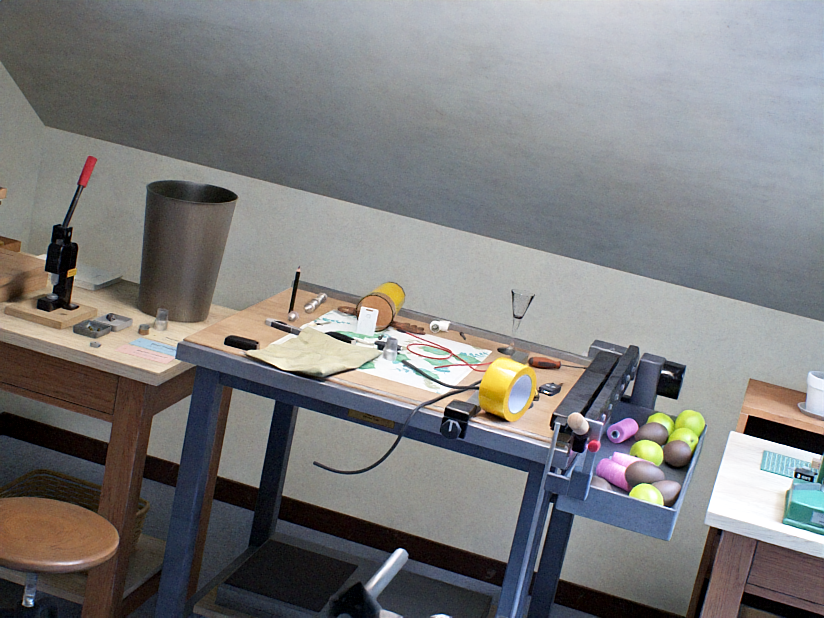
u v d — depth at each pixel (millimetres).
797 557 2909
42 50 4111
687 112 3312
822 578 2903
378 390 3010
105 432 4743
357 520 4548
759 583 2939
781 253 3789
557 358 3538
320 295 3593
